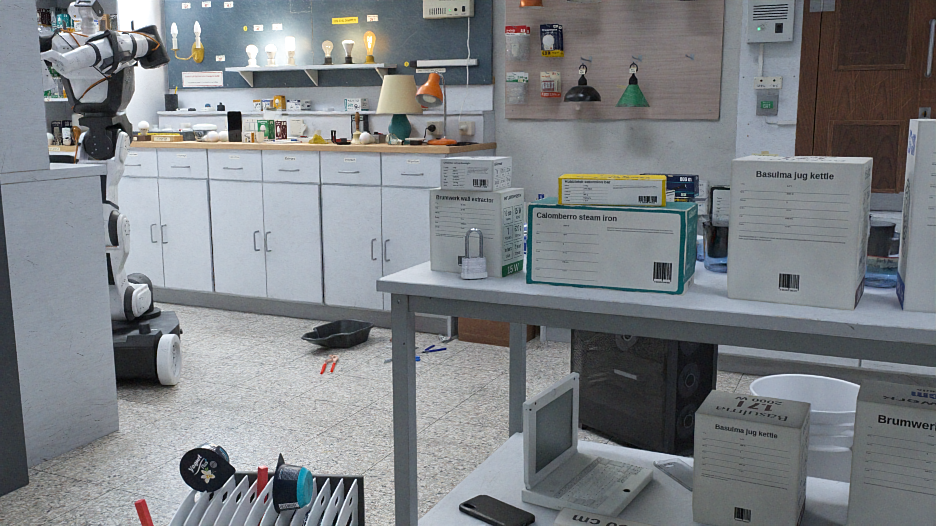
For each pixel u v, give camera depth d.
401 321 1.702
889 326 1.320
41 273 2.691
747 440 1.743
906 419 1.625
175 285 4.851
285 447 2.856
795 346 1.407
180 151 4.692
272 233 4.516
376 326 4.407
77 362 2.839
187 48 5.188
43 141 2.665
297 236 4.453
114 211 3.477
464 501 1.921
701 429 1.783
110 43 3.208
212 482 1.895
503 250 1.688
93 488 2.556
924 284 1.390
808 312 1.402
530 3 4.131
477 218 1.698
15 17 2.550
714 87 4.007
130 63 3.460
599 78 4.222
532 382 3.514
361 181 4.250
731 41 3.959
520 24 4.344
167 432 2.993
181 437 2.947
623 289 1.566
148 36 3.356
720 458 1.774
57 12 5.349
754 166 1.450
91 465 2.720
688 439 2.739
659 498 1.932
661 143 4.163
